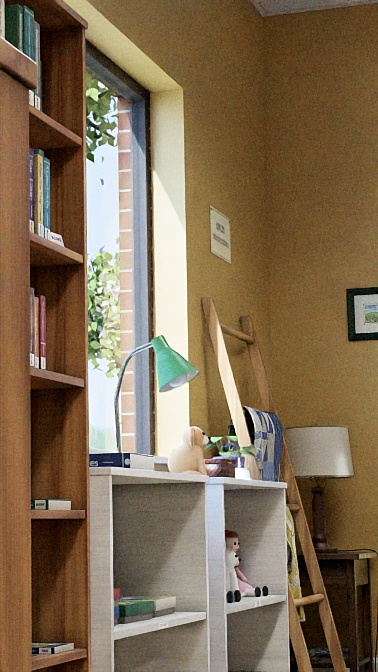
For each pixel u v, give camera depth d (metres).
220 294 5.660
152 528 4.236
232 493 5.169
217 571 4.349
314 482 6.264
